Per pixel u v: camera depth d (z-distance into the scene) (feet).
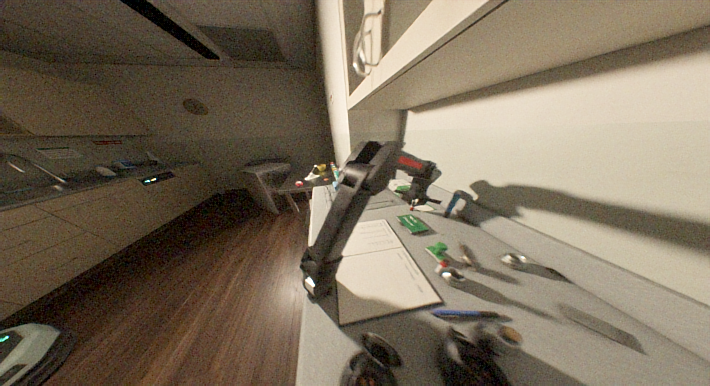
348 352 0.717
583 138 0.851
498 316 0.808
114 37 3.789
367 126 2.531
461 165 1.647
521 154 1.131
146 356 2.282
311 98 6.893
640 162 0.712
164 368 2.152
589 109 0.813
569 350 0.688
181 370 2.125
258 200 6.222
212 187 7.997
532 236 1.125
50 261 3.170
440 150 1.892
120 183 4.496
